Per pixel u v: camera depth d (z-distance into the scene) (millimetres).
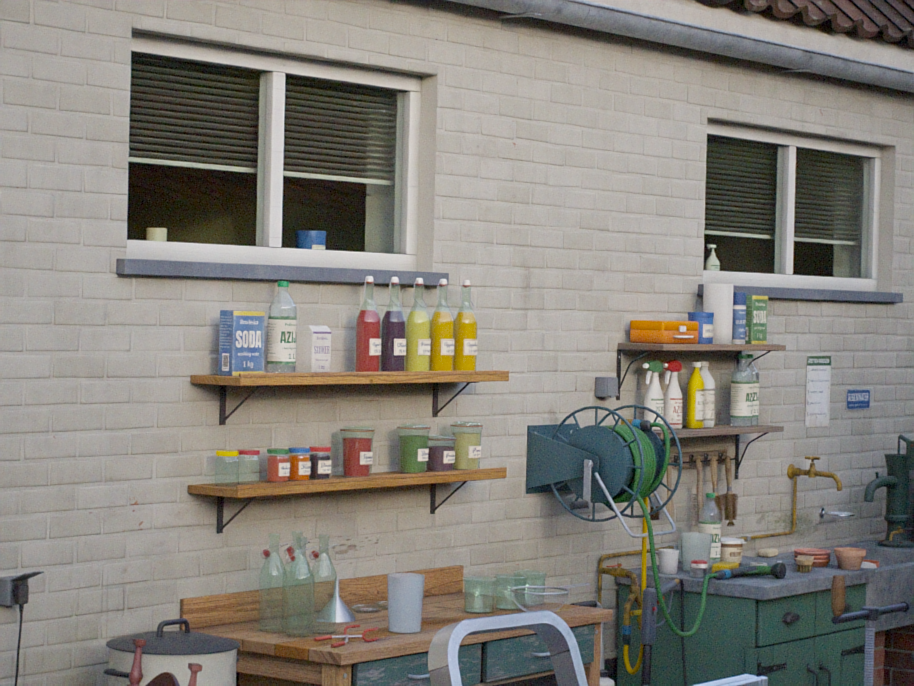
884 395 10170
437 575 7615
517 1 7667
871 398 10076
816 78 9604
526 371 8022
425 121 7608
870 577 8731
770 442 9388
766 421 9353
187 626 6280
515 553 7997
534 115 8013
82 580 6375
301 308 7071
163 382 6606
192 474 6711
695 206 8873
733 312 8882
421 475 7235
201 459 6742
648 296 8626
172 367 6632
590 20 8028
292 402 7053
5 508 6146
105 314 6420
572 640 4618
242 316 6681
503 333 7907
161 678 4454
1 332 6118
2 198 6108
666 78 8681
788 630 8291
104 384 6421
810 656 8427
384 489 7419
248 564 6916
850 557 8680
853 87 9861
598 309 8362
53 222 6253
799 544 9604
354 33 7232
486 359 7832
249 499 6911
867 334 10033
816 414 9675
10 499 6159
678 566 8666
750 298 8962
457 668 4374
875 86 10022
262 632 6662
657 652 8382
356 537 7314
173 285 6626
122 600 6499
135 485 6529
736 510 8985
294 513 7073
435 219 7590
